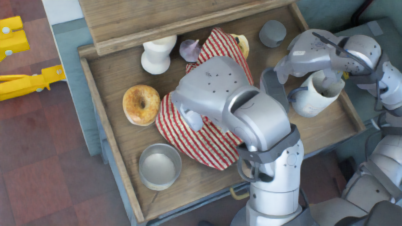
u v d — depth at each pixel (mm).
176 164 888
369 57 647
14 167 1665
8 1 1946
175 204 876
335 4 1309
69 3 774
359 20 1538
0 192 1620
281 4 838
